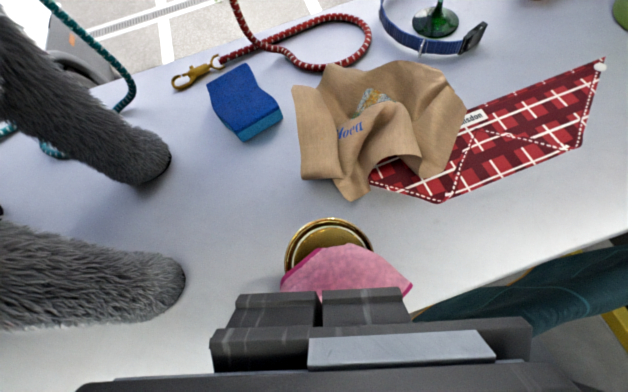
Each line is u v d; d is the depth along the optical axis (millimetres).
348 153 285
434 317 493
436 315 495
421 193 306
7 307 153
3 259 151
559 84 342
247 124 338
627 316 856
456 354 59
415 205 302
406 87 306
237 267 297
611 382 845
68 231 337
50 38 1589
